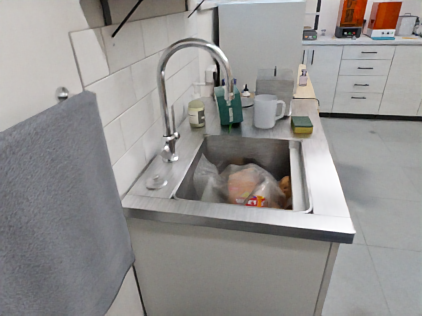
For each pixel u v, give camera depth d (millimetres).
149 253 790
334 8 3348
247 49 1645
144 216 708
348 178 2316
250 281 763
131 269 839
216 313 867
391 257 1619
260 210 678
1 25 390
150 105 871
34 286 395
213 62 1734
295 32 1552
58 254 429
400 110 3200
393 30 2983
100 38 600
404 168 2420
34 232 379
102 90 621
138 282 895
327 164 849
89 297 524
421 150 2679
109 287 583
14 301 361
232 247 713
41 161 388
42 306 414
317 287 722
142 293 895
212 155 1097
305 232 629
